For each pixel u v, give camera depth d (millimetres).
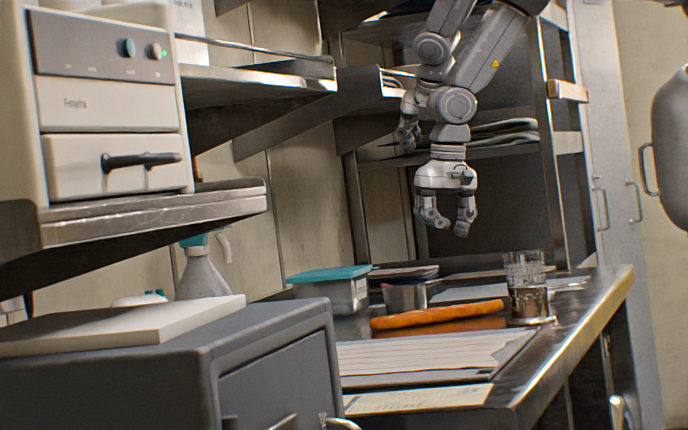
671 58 5477
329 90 2487
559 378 2075
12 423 1253
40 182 1260
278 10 3359
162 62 1552
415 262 3690
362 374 2025
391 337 2522
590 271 3429
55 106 1305
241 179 1697
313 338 1521
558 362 2085
